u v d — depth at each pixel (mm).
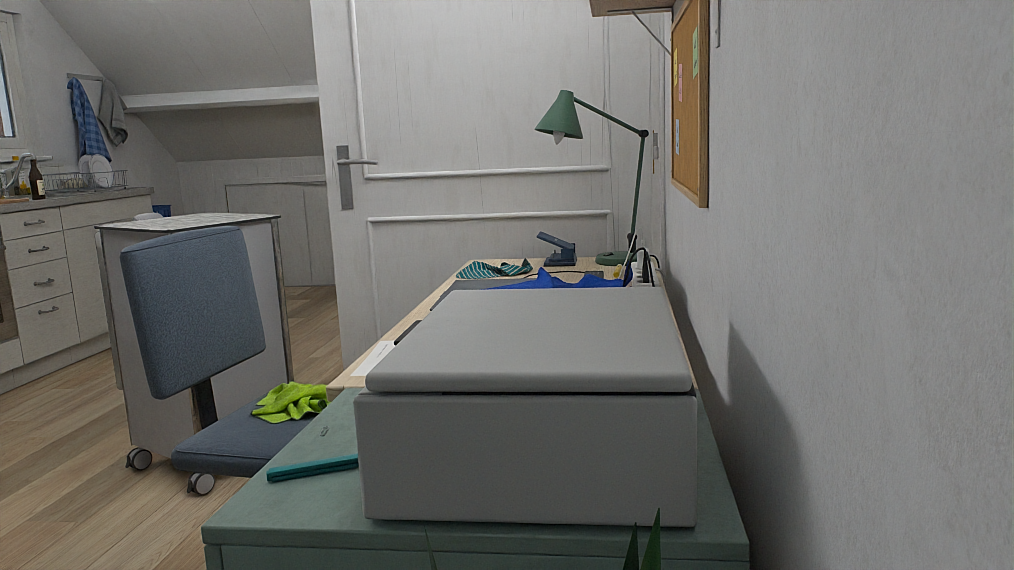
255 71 5041
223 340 1824
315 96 5075
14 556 2138
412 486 720
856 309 475
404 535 720
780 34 675
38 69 4568
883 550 434
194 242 1769
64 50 4788
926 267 367
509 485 707
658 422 676
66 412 3329
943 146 345
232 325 1861
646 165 2335
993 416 304
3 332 3556
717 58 1083
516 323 873
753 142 816
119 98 5230
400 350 781
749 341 863
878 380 437
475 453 705
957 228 333
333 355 4045
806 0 583
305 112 5388
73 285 4018
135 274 1600
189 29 4735
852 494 490
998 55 294
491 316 913
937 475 358
